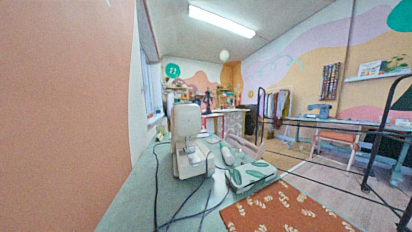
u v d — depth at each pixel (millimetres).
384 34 1184
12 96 145
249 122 3106
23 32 160
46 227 171
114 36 478
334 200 895
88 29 314
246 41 2738
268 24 2110
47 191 180
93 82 330
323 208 222
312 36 1871
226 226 201
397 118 1101
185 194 288
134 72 747
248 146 701
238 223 206
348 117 1577
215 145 663
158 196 280
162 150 599
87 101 301
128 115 598
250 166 363
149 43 1712
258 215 219
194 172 322
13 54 148
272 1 1600
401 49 1092
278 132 2807
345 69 1553
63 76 230
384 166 1275
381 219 703
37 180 168
